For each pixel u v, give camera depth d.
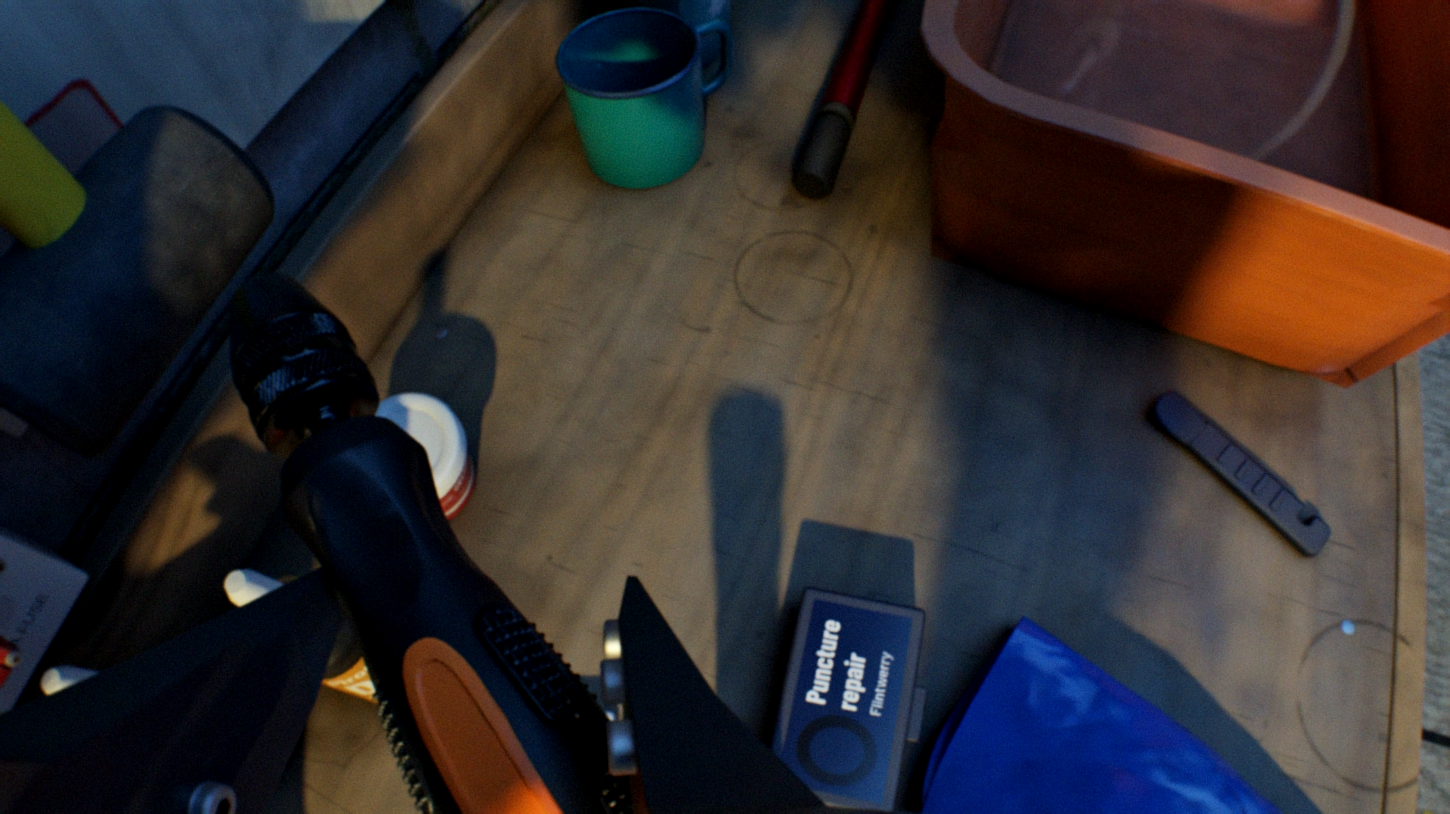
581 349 0.449
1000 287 0.464
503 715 0.103
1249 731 0.344
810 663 0.341
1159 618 0.372
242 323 0.127
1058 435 0.419
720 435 0.423
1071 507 0.400
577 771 0.103
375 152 0.412
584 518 0.402
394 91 0.421
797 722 0.330
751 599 0.382
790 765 0.322
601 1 0.556
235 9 0.266
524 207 0.501
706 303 0.462
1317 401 0.426
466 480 0.396
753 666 0.367
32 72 0.203
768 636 0.373
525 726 0.103
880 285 0.466
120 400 0.202
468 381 0.441
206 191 0.211
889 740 0.326
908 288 0.465
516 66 0.488
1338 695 0.350
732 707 0.358
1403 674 0.352
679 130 0.473
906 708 0.332
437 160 0.446
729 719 0.085
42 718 0.071
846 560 0.390
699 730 0.083
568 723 0.107
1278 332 0.405
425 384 0.441
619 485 0.410
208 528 0.357
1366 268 0.335
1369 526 0.390
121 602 0.314
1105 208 0.375
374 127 0.417
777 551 0.393
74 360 0.185
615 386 0.437
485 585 0.118
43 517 0.287
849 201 0.497
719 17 0.542
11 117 0.165
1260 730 0.344
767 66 0.560
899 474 0.410
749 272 0.472
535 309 0.463
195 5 0.249
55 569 0.265
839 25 0.582
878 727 0.328
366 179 0.402
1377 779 0.330
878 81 0.551
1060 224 0.399
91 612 0.298
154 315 0.204
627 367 0.443
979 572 0.385
